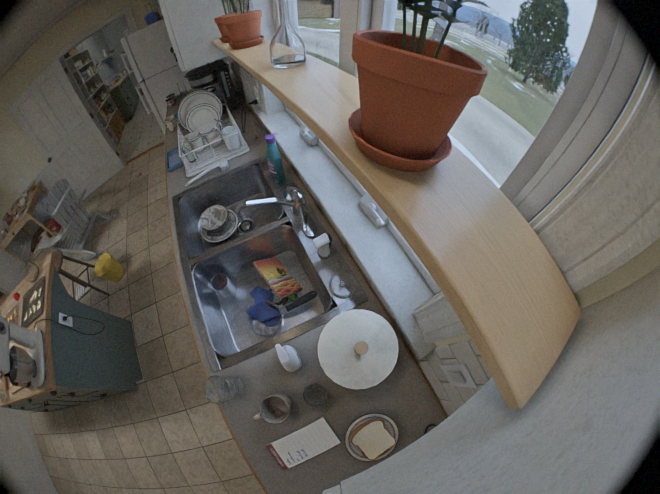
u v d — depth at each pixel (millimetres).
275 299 930
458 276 144
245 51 430
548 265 143
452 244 156
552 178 179
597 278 104
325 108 247
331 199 711
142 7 1024
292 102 261
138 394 1279
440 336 431
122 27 2620
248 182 1109
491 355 120
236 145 1058
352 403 579
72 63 1300
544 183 194
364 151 197
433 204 174
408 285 574
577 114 116
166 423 1195
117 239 1974
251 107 1278
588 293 124
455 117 139
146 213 2116
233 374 624
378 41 147
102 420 1101
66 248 1617
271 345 664
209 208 1052
